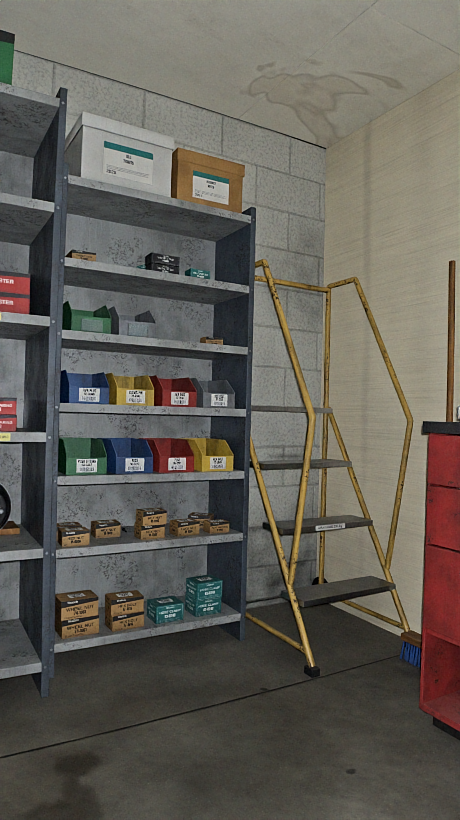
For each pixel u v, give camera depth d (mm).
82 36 2102
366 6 1903
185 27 2044
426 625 1668
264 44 2132
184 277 2212
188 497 2572
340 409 2825
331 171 2934
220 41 2121
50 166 1915
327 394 2829
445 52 2134
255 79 2368
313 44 2122
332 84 2387
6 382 2178
